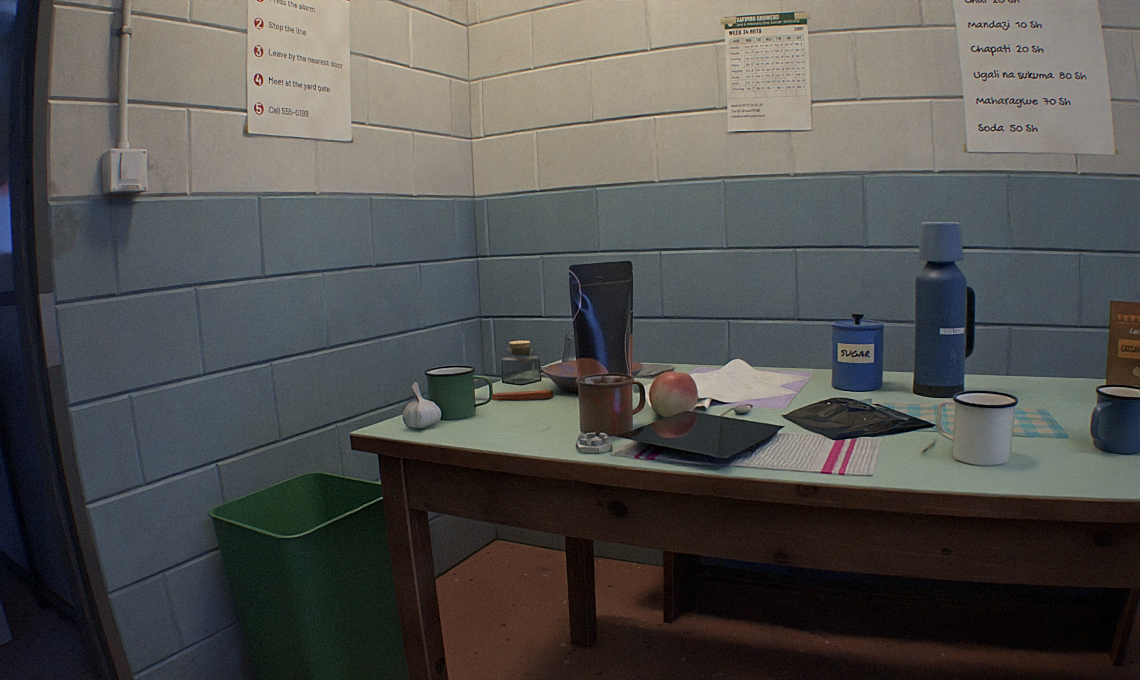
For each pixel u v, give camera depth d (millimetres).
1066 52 1472
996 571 755
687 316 2103
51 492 1227
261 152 1593
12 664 1528
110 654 1233
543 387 1464
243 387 1585
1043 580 726
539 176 2254
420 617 1197
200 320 1471
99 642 1246
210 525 1494
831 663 1625
